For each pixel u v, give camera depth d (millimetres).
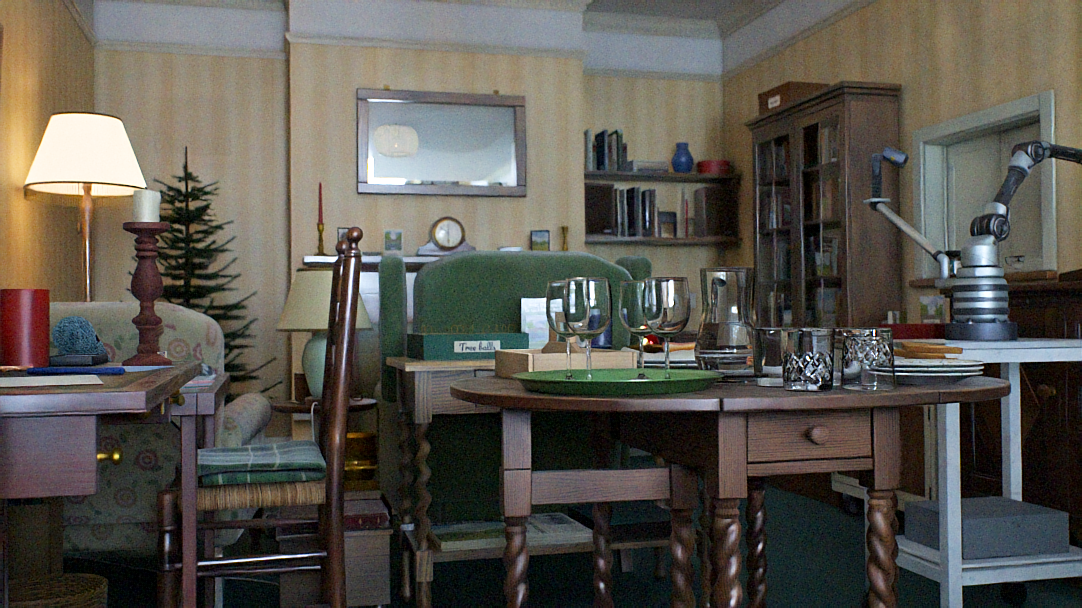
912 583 3157
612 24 6142
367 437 5053
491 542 2763
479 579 3259
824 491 4520
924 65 4391
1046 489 3039
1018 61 3839
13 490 1033
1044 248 3694
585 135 5917
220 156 5590
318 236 5363
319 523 2621
